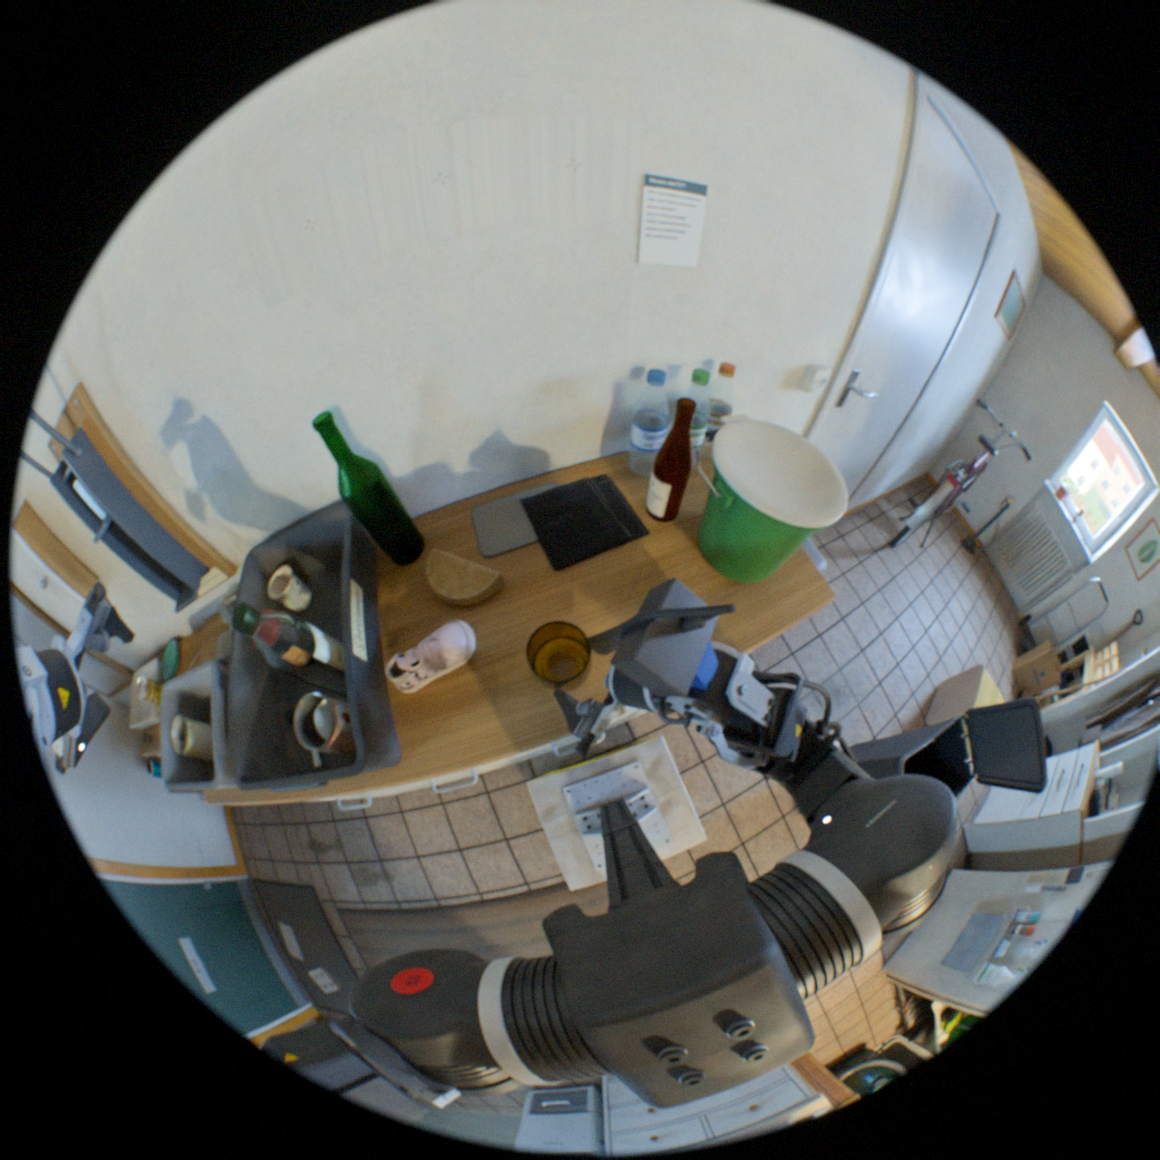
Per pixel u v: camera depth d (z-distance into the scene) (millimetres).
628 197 260
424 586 515
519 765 1127
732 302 453
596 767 742
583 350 462
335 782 335
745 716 262
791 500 369
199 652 404
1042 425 806
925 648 1340
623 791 702
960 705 921
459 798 1038
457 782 1071
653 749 766
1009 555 1486
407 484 529
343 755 357
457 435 500
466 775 892
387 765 334
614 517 587
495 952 670
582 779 725
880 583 1564
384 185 145
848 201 251
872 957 447
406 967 79
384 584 514
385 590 508
